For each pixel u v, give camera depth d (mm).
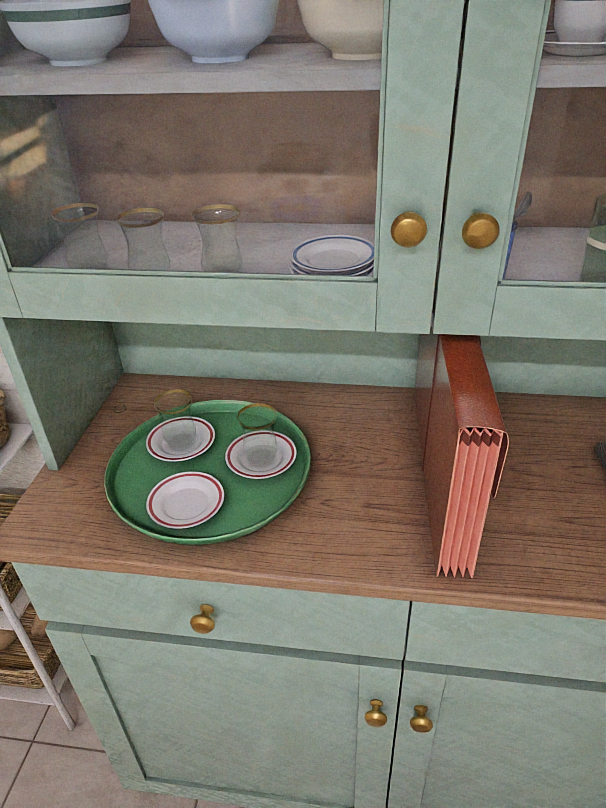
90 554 793
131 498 868
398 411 1012
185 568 771
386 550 780
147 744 1154
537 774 1008
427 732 898
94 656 981
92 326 1005
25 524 839
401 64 521
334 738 1033
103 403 1061
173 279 677
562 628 757
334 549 784
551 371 1007
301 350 1052
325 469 906
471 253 611
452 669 862
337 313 674
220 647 903
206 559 779
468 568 740
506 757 988
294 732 1041
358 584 741
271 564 769
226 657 911
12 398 1233
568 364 995
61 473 920
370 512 833
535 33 495
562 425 967
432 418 806
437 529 742
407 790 1095
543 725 914
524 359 1001
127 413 1035
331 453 934
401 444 945
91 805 1330
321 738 1040
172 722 1084
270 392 1069
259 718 1028
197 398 1063
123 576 823
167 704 1045
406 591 733
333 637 839
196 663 934
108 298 704
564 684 838
